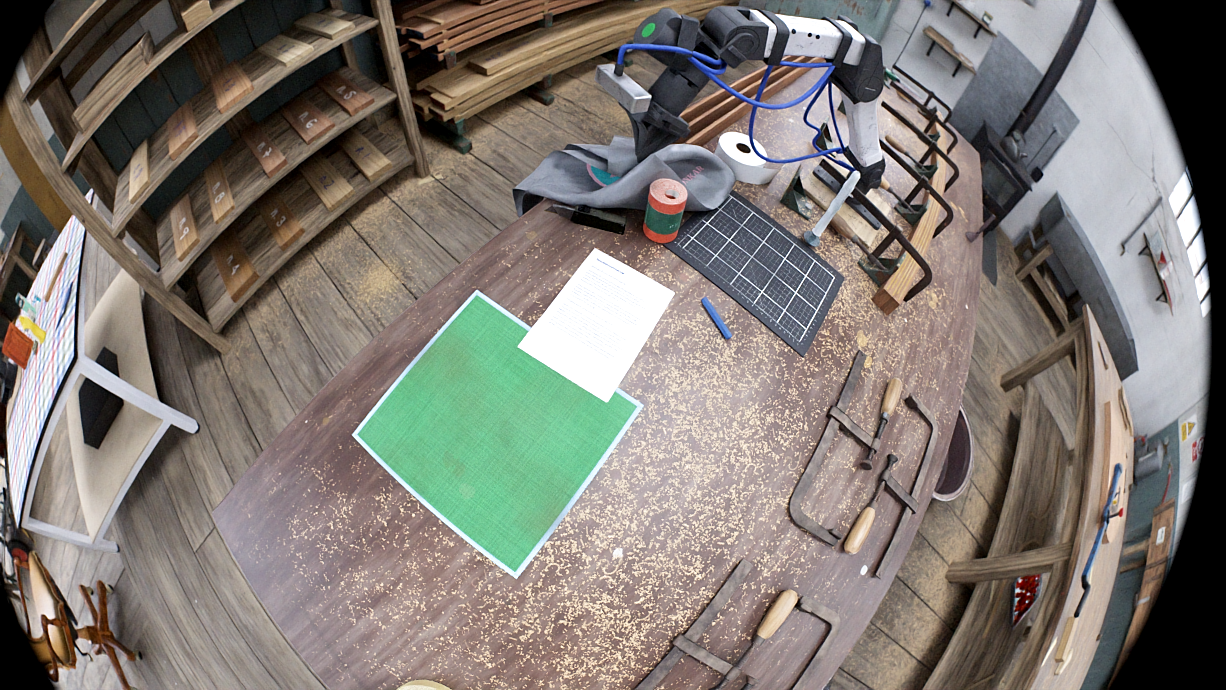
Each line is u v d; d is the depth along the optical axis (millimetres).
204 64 901
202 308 1493
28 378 433
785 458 569
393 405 567
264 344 1444
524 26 1881
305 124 1278
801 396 611
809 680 420
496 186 1817
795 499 536
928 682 795
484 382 590
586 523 524
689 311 659
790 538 520
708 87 2302
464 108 1728
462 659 432
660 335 639
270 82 902
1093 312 1307
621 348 626
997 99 1547
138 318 1191
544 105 2095
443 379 588
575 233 708
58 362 504
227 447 1249
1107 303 1129
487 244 690
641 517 530
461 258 1650
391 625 441
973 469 1363
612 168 646
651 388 605
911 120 1078
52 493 798
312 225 1530
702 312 660
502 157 1900
